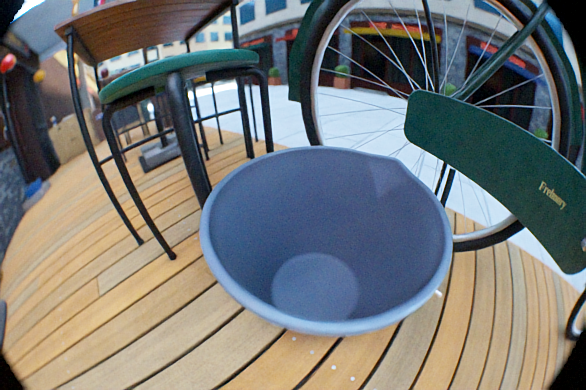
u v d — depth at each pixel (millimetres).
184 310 336
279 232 396
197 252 476
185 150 186
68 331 172
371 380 204
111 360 180
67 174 1260
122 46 393
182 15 366
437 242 160
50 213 625
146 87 233
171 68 148
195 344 277
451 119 188
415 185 237
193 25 495
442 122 201
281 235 403
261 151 1014
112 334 236
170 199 688
